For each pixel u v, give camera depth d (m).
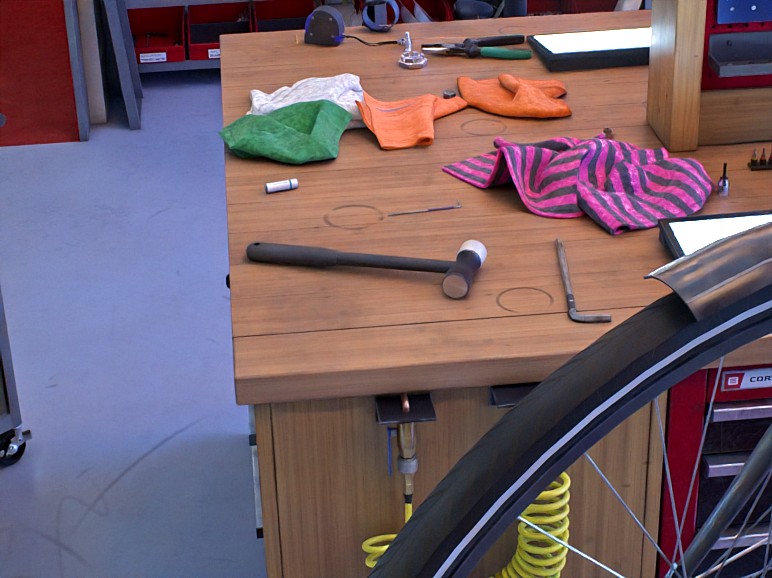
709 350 0.940
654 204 2.226
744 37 2.359
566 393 0.901
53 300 3.916
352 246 2.145
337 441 1.917
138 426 3.380
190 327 3.771
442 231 2.180
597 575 2.056
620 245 2.126
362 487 1.952
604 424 0.924
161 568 2.933
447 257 2.107
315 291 2.029
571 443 0.912
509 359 1.867
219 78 5.347
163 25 5.423
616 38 2.842
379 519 1.977
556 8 5.552
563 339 1.899
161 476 3.207
